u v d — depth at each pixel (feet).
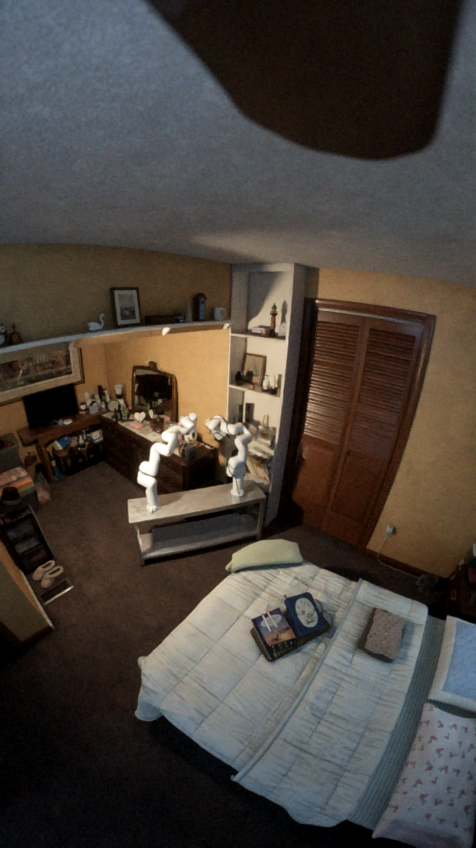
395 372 6.447
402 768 1.660
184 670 3.588
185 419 7.971
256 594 5.148
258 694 3.217
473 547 5.607
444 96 0.171
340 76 0.223
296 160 1.506
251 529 8.900
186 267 6.046
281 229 3.463
